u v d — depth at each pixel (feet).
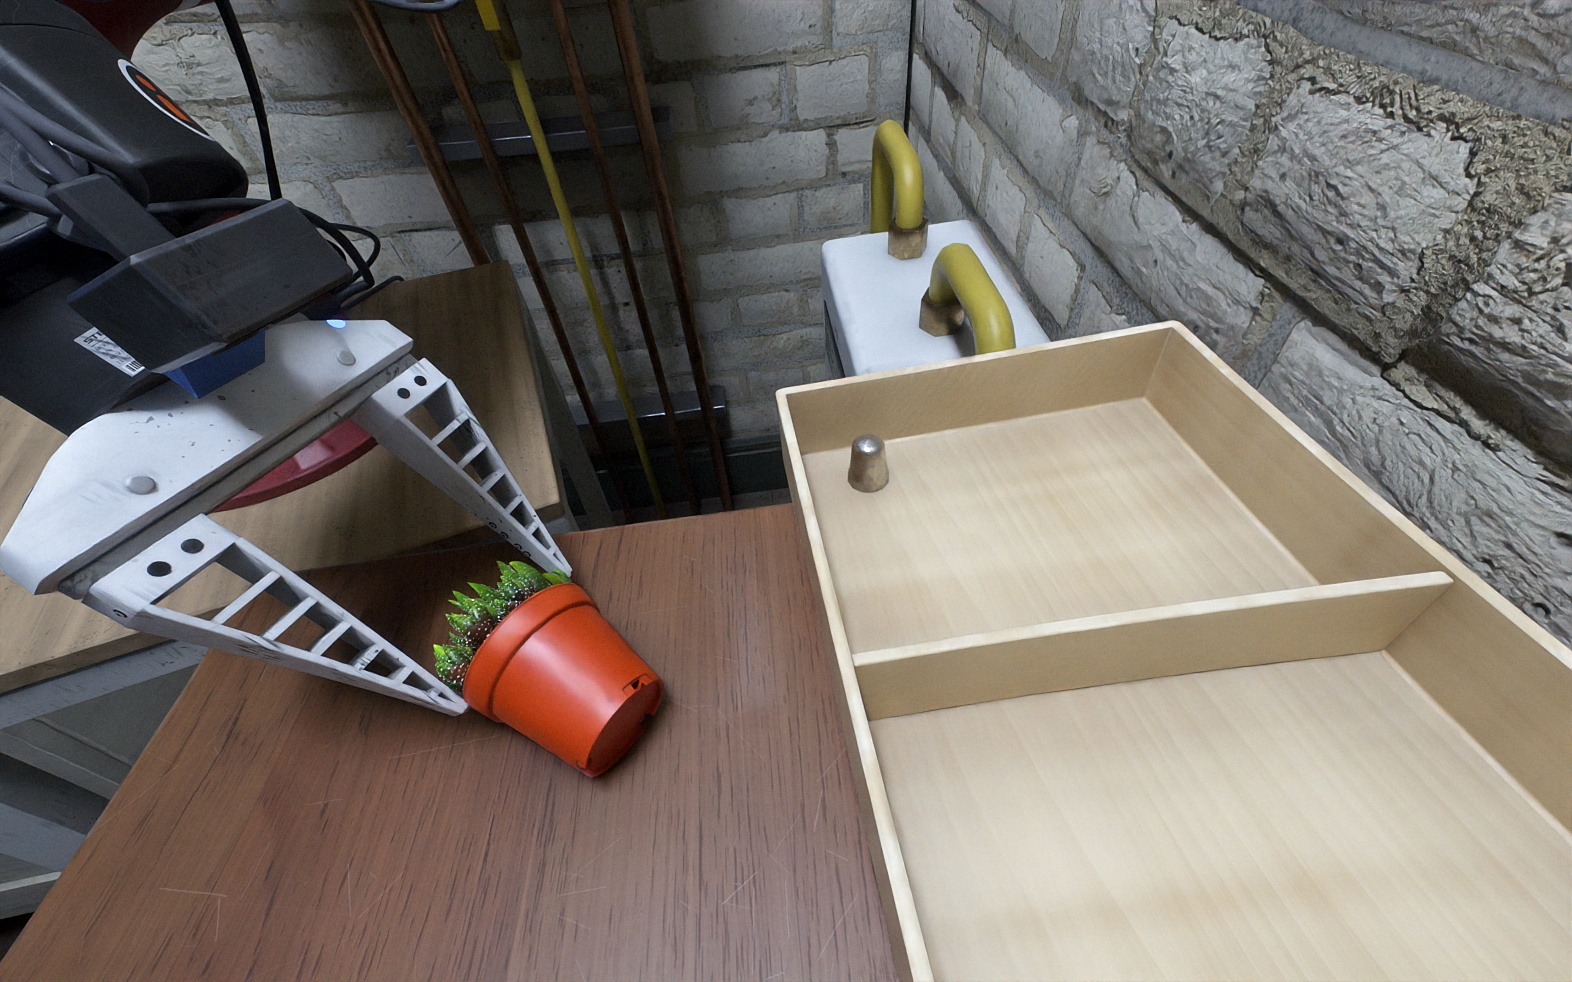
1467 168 0.834
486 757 0.952
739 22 2.832
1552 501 0.800
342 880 0.872
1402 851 0.630
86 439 0.719
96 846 0.941
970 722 0.723
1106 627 0.658
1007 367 0.968
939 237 2.256
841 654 0.650
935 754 0.703
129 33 1.261
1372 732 0.695
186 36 2.793
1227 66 1.157
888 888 0.544
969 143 2.336
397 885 0.859
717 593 1.099
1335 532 0.771
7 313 0.698
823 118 3.096
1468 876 0.618
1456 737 0.690
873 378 0.948
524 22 2.792
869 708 0.711
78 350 0.715
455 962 0.799
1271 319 1.124
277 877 0.885
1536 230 0.777
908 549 0.886
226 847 0.917
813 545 0.746
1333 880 0.618
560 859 0.854
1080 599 0.814
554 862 0.853
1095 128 1.571
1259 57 1.097
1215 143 1.192
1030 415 1.038
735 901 0.804
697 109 3.036
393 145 3.055
